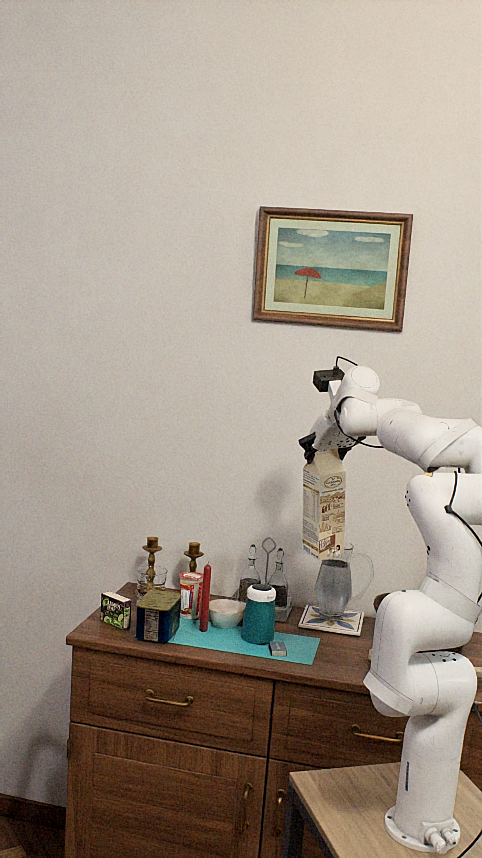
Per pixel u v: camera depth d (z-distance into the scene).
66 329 2.362
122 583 2.423
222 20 2.162
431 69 2.067
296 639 2.057
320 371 1.838
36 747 2.556
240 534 2.327
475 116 2.059
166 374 2.315
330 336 2.205
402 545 2.234
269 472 2.287
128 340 2.327
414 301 2.148
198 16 2.174
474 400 2.147
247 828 1.954
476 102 2.054
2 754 2.586
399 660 1.250
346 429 1.627
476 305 2.116
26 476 2.447
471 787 1.507
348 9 2.091
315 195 2.168
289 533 2.297
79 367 2.368
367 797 1.454
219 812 1.960
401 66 2.082
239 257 2.231
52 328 2.371
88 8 2.233
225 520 2.332
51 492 2.436
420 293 2.142
